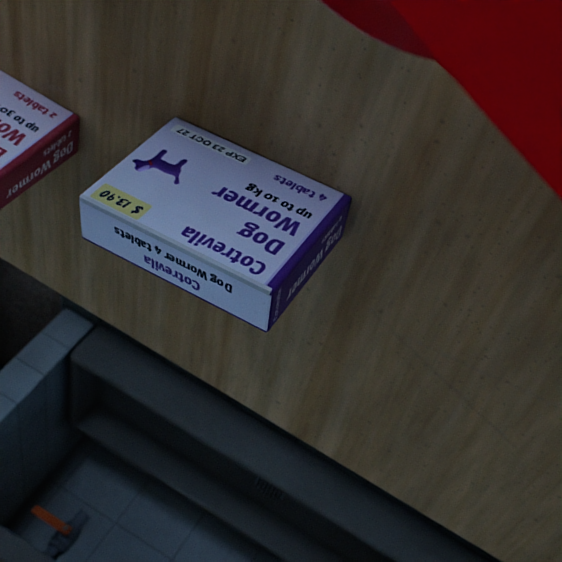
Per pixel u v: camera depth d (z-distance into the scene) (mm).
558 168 82
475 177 288
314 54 289
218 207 307
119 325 464
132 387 2083
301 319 383
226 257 290
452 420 375
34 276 476
